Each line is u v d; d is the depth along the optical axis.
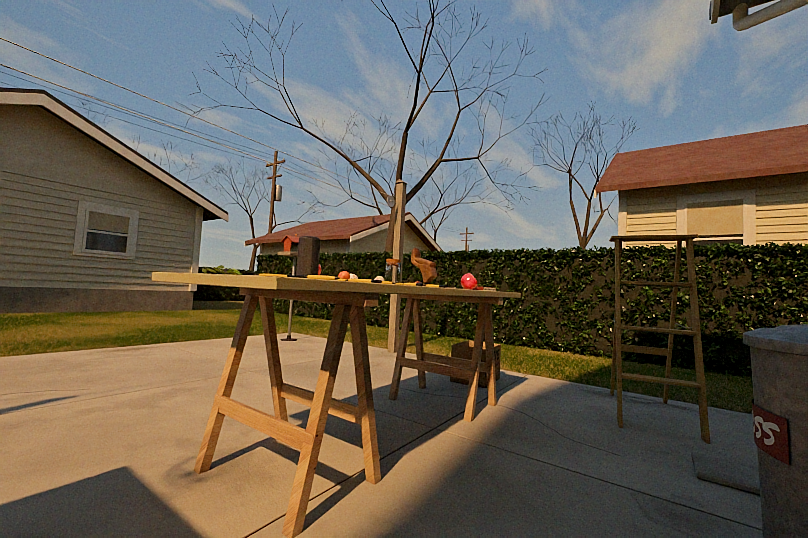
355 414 1.368
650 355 4.198
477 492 1.320
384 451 1.610
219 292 12.374
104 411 1.906
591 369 3.630
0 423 1.692
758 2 2.103
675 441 1.905
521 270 5.144
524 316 5.079
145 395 2.194
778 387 0.896
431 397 2.461
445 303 5.784
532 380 3.109
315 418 1.113
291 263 8.127
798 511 0.849
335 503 1.208
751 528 1.191
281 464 1.447
